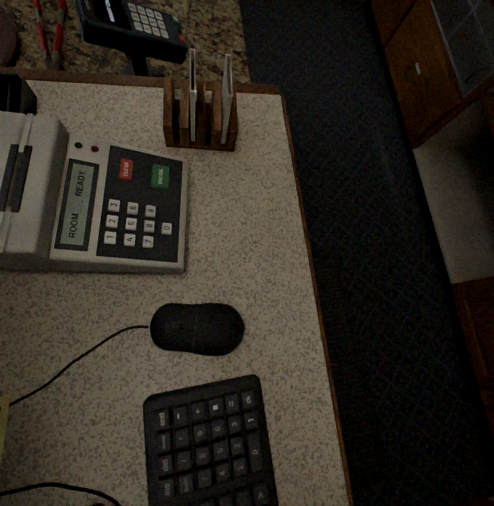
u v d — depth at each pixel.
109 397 0.321
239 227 0.404
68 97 0.403
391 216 1.579
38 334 0.323
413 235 1.575
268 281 0.392
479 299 1.275
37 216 0.272
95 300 0.344
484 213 1.562
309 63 1.751
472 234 1.508
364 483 1.200
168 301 0.360
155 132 0.416
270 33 1.750
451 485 1.271
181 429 0.306
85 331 0.333
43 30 0.586
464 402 1.383
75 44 0.602
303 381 0.367
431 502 1.235
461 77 1.300
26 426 0.300
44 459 0.296
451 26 1.330
